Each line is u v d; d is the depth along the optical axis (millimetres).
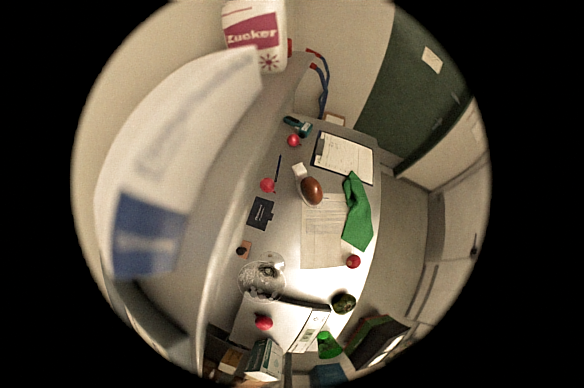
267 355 124
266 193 517
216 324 282
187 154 71
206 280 66
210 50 143
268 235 455
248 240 449
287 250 431
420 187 1271
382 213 1239
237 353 169
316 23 349
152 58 53
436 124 523
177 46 77
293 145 570
